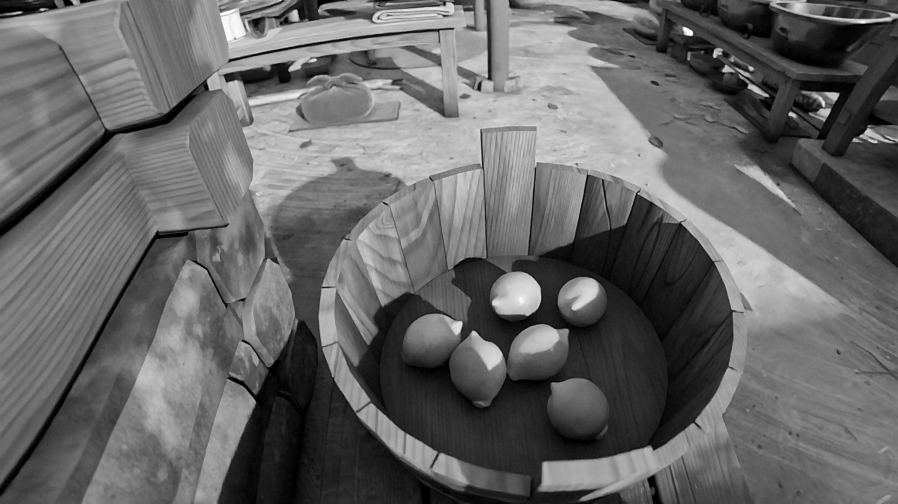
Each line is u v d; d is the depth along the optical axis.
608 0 3.561
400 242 0.559
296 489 0.658
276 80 2.174
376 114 1.669
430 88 1.865
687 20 1.895
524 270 0.635
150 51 0.310
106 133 0.345
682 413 0.380
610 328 0.549
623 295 0.588
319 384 0.814
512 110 1.648
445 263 0.635
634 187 0.523
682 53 2.095
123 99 0.310
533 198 0.599
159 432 0.332
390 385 0.509
